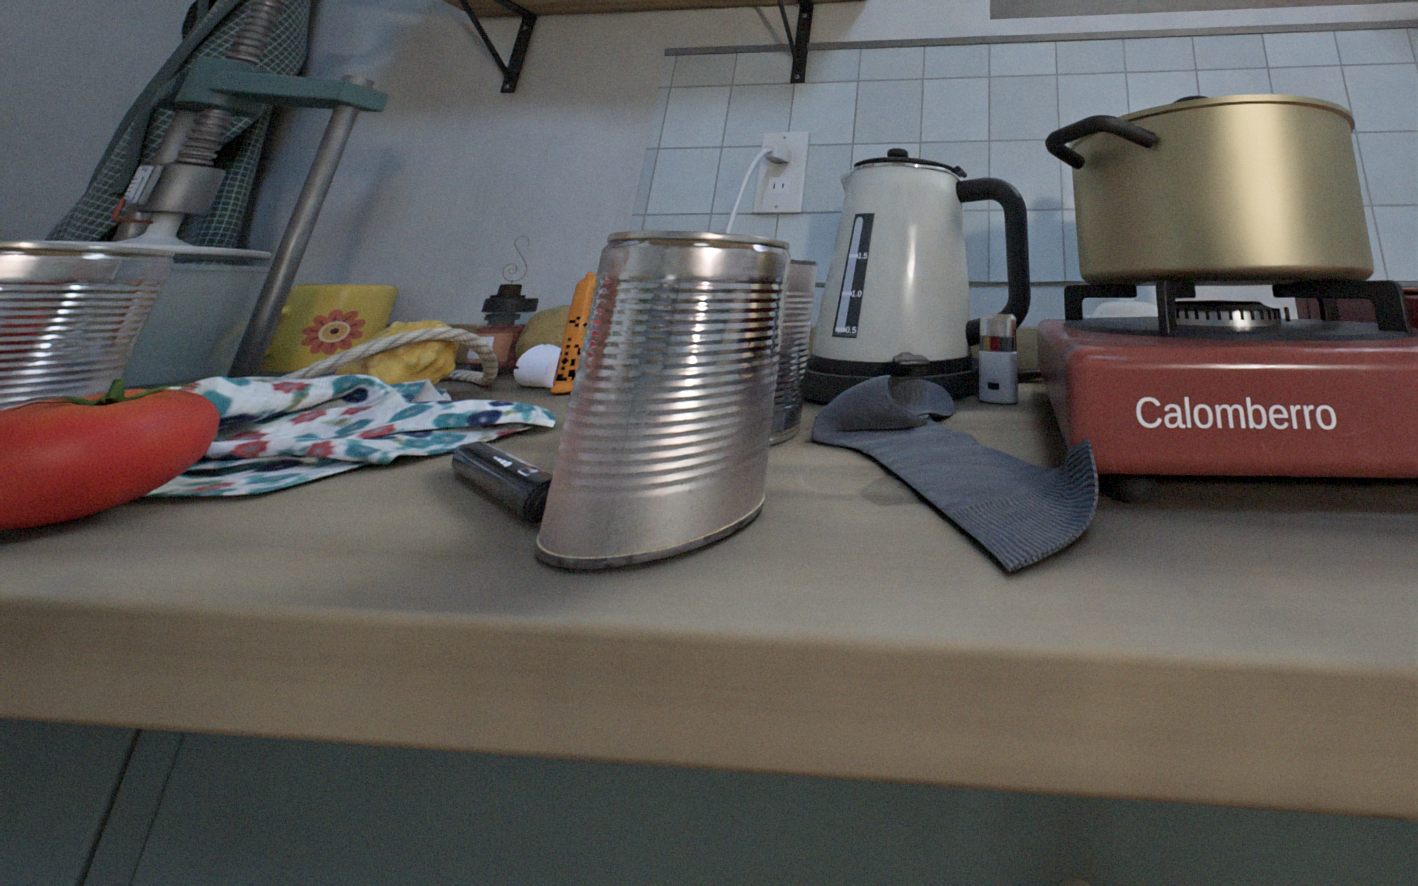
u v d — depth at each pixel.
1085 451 0.194
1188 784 0.115
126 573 0.158
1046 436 0.312
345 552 0.171
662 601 0.144
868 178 0.473
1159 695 0.120
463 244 0.711
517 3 0.776
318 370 0.347
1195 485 0.231
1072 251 0.638
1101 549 0.173
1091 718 0.120
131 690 0.137
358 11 0.846
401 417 0.293
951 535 0.183
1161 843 0.133
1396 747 0.114
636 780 0.145
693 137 0.724
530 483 0.194
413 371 0.384
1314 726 0.116
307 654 0.136
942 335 0.433
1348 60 0.681
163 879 0.147
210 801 0.152
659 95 0.748
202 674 0.137
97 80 0.682
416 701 0.131
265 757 0.154
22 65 0.631
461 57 0.803
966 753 0.120
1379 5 0.707
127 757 0.158
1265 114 0.287
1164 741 0.118
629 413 0.170
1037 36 0.725
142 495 0.200
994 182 0.495
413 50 0.814
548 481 0.194
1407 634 0.130
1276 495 0.220
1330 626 0.133
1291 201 0.275
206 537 0.182
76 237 0.590
